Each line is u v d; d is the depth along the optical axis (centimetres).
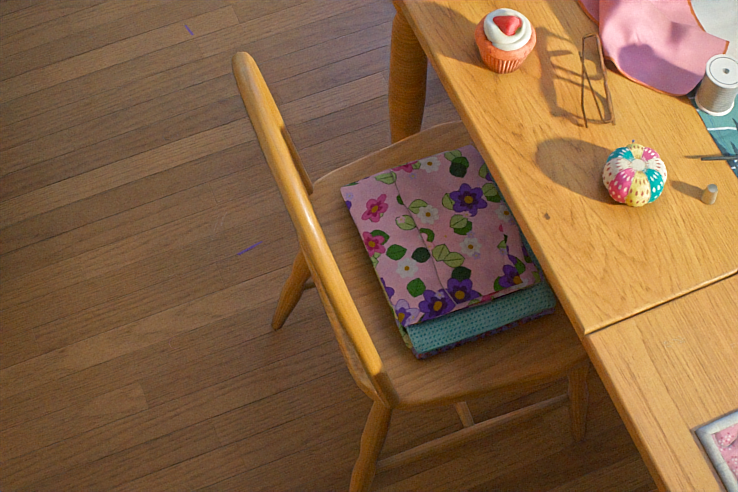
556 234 139.5
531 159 144.3
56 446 206.4
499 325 163.5
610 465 204.8
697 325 133.9
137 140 236.6
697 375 131.0
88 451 206.0
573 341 166.8
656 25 152.0
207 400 210.6
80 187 231.4
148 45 247.8
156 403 210.3
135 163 234.0
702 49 151.0
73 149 235.6
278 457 205.7
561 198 141.8
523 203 141.4
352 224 175.7
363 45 247.5
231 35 248.9
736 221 140.3
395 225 168.9
